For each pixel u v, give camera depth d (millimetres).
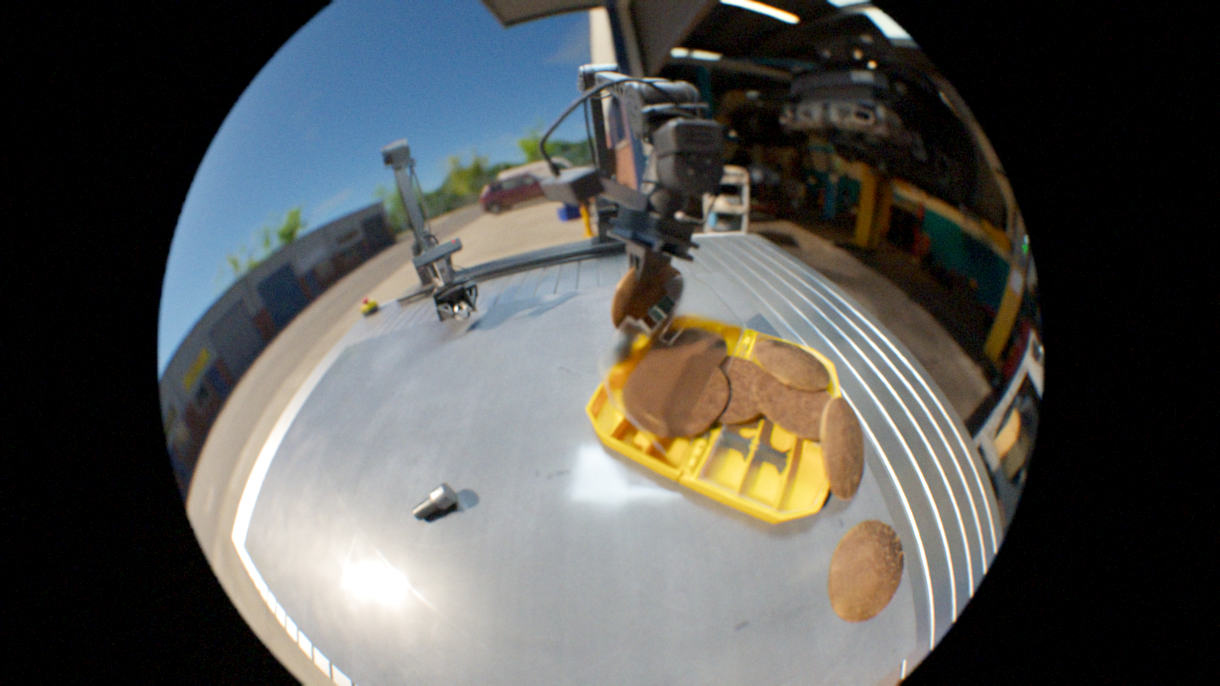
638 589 191
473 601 184
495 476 311
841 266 2207
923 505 126
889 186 2696
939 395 218
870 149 860
